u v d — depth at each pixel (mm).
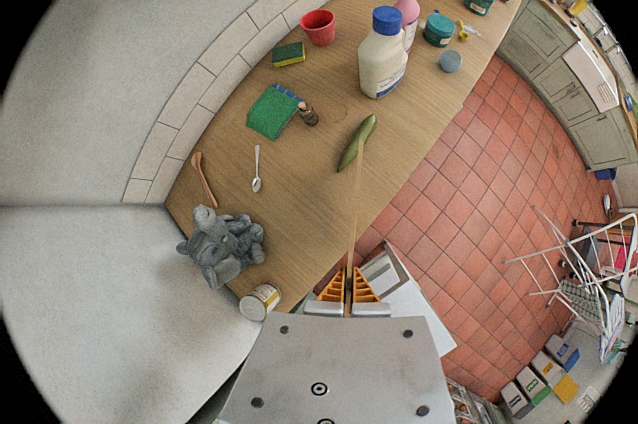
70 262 212
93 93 215
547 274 1053
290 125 562
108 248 346
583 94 502
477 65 444
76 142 234
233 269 467
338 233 536
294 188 559
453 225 1279
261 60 585
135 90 318
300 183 555
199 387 273
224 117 608
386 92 490
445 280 1285
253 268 584
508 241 1175
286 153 563
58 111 145
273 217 571
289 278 562
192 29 324
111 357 172
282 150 566
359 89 523
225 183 603
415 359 86
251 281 586
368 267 1184
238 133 596
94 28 111
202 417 386
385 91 481
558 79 678
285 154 564
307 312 135
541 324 1025
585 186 910
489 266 1209
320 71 545
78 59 126
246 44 490
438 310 1289
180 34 309
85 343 140
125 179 450
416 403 60
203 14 310
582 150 832
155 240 524
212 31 373
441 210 1300
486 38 424
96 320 198
